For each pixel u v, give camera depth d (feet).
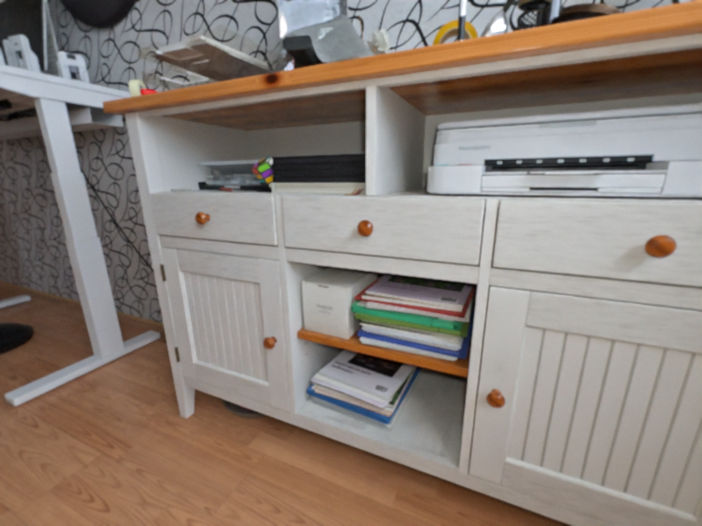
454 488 2.694
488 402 1.918
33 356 4.760
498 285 1.814
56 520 2.472
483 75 1.782
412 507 2.543
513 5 2.618
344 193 2.167
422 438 2.490
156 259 3.022
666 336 1.547
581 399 1.803
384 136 2.035
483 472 2.145
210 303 2.906
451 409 2.795
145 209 2.908
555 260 1.652
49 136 3.731
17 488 2.730
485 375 1.971
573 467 1.916
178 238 2.835
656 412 1.667
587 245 1.579
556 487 1.963
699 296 1.463
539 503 2.041
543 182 1.661
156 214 2.852
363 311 2.361
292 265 2.486
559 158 1.799
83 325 5.749
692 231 1.406
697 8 1.195
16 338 4.972
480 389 2.008
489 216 1.742
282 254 2.394
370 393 2.563
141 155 2.752
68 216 3.963
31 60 3.679
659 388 1.635
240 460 2.980
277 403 2.826
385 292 2.339
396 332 2.299
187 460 2.985
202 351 3.132
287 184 2.355
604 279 1.600
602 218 1.527
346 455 3.022
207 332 3.027
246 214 2.425
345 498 2.619
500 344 1.886
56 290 7.121
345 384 2.687
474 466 2.163
